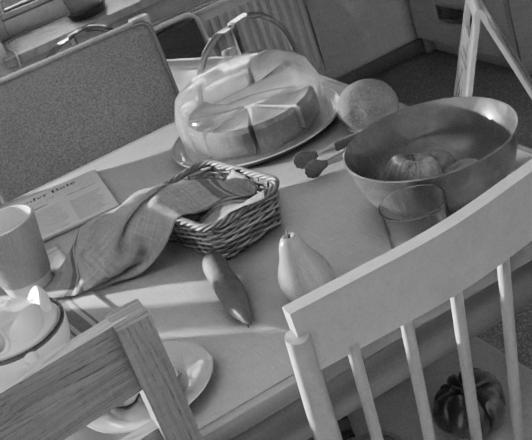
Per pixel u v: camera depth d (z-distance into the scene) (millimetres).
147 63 1991
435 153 1355
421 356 1240
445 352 1255
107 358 918
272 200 1402
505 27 3345
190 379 1162
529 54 3401
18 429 890
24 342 1210
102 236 1424
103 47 1953
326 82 1868
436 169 1287
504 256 1070
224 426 1086
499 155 1223
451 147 1403
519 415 1225
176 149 1776
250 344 1198
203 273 1383
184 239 1442
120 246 1439
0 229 1516
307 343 979
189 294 1345
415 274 1015
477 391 1349
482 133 1374
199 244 1413
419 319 1163
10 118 1914
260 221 1401
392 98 1606
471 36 2464
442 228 1021
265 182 1443
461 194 1228
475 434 1194
